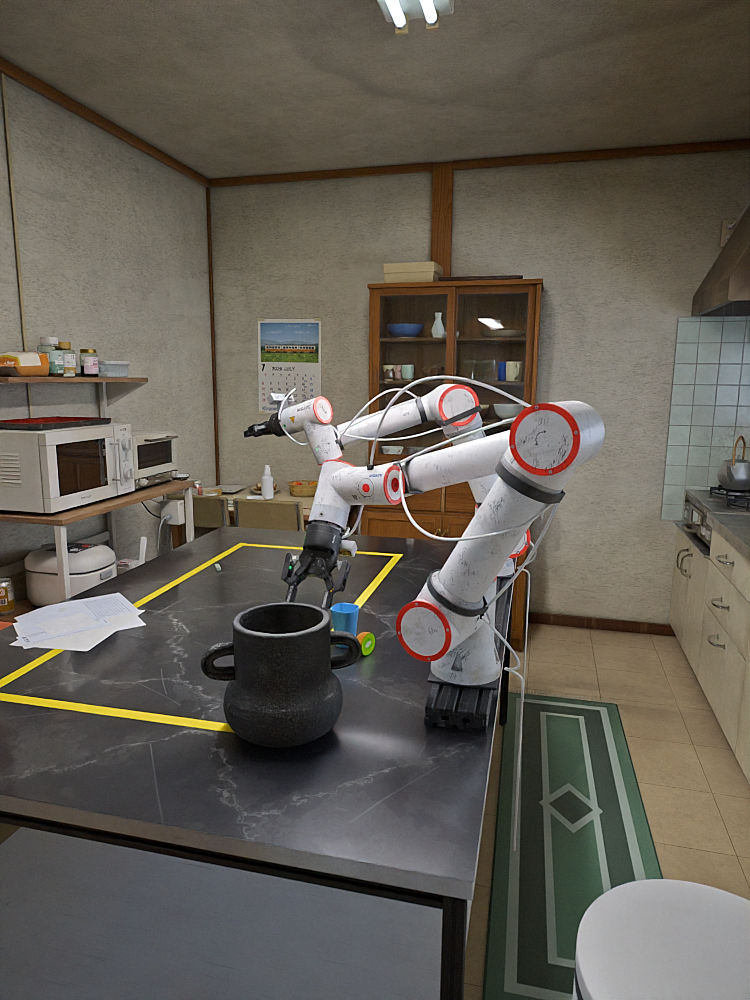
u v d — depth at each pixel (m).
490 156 3.583
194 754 1.196
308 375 4.104
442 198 3.714
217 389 4.277
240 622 1.249
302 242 3.973
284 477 4.264
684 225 3.451
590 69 2.569
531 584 3.977
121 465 2.596
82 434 2.438
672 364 3.578
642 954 0.875
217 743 1.232
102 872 1.659
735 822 2.212
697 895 0.980
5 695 1.411
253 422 4.253
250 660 1.178
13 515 2.341
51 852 1.727
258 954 1.426
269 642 1.160
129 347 3.398
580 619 3.924
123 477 2.689
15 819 1.094
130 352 3.408
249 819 1.021
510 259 3.694
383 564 2.419
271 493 3.871
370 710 1.358
